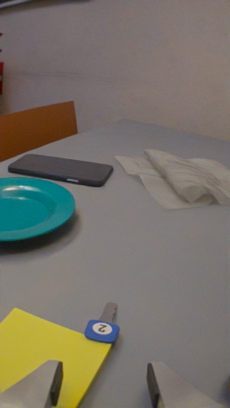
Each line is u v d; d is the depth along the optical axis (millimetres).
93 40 922
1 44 1092
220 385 174
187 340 216
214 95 822
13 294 247
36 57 1042
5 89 1161
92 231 345
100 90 980
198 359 199
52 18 952
